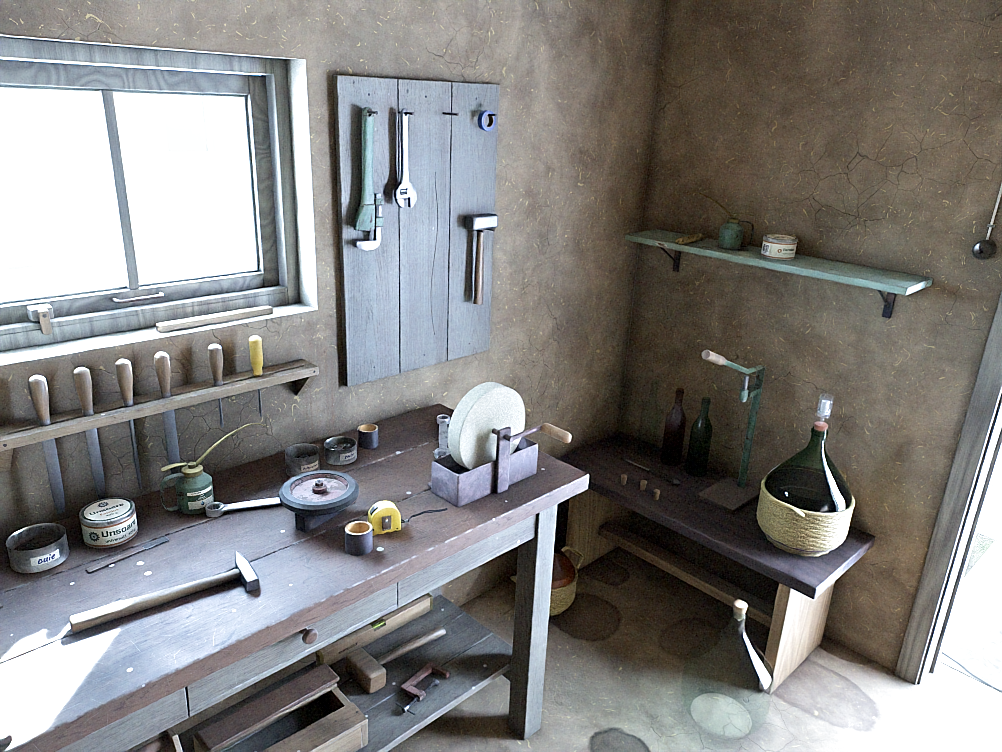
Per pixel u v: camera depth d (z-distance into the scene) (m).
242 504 1.726
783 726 2.300
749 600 2.605
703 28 2.535
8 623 1.346
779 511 2.303
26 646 1.294
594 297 2.801
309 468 1.872
